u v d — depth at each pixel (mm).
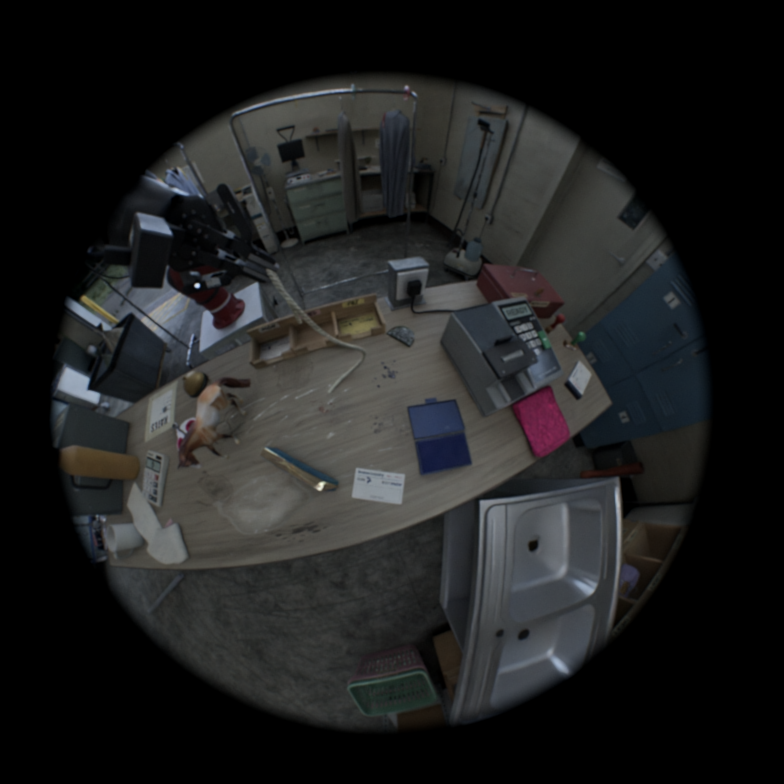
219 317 709
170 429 402
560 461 1187
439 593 923
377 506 344
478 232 1751
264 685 566
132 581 743
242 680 555
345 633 821
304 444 388
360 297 453
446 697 460
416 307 518
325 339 449
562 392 418
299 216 1874
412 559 1018
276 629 803
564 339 484
